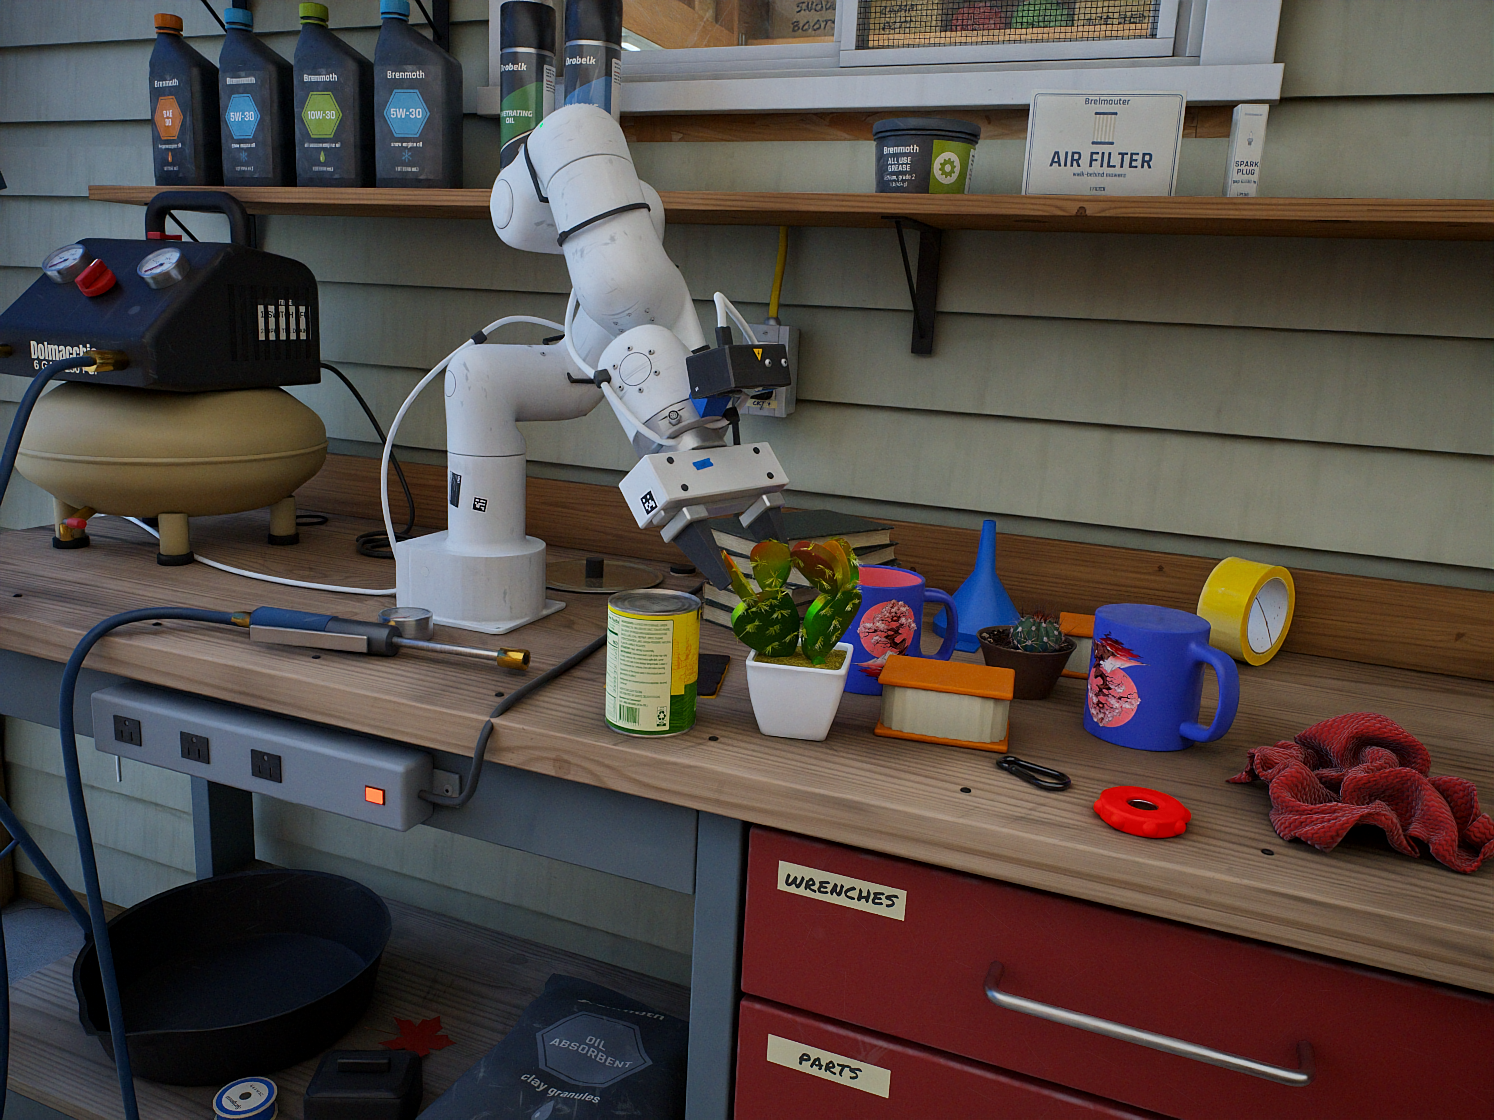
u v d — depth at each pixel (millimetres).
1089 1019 750
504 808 960
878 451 1378
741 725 924
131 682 1112
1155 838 757
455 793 972
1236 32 1131
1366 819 732
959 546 1332
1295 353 1188
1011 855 761
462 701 946
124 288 1308
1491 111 1087
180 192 1422
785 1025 890
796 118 1352
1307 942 697
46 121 1809
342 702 969
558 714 928
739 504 902
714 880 891
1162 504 1259
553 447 1550
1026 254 1272
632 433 898
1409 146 1115
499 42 1448
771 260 1386
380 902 1586
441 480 1604
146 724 1052
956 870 819
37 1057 1382
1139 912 773
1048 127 1091
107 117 1752
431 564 1154
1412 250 1131
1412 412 1151
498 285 1535
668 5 4113
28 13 1783
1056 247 1259
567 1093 1252
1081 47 1219
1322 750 855
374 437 1663
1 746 2124
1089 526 1303
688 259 1427
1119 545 1292
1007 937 805
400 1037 1443
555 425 1546
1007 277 1281
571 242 930
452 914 1780
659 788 860
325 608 1198
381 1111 1263
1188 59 1168
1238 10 1127
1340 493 1192
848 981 861
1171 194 1077
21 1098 1347
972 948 817
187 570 1325
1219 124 1181
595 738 881
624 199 931
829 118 1337
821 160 1341
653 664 874
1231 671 877
